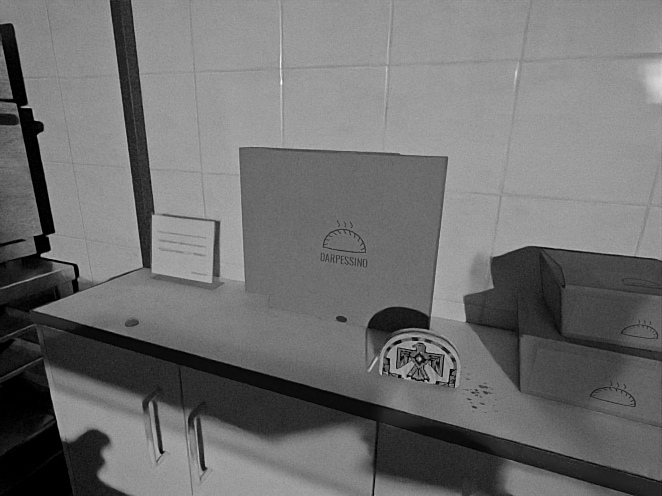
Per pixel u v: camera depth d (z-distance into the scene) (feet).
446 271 2.322
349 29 2.162
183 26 2.533
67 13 2.851
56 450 3.826
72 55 2.938
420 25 2.028
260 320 2.314
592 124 1.870
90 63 2.895
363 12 2.113
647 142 1.811
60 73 3.030
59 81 3.055
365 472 1.745
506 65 1.935
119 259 3.342
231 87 2.522
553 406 1.636
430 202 1.936
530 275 2.154
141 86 2.780
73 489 2.780
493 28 1.915
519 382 1.708
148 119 2.835
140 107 2.795
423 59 2.065
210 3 2.422
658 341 1.468
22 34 3.068
